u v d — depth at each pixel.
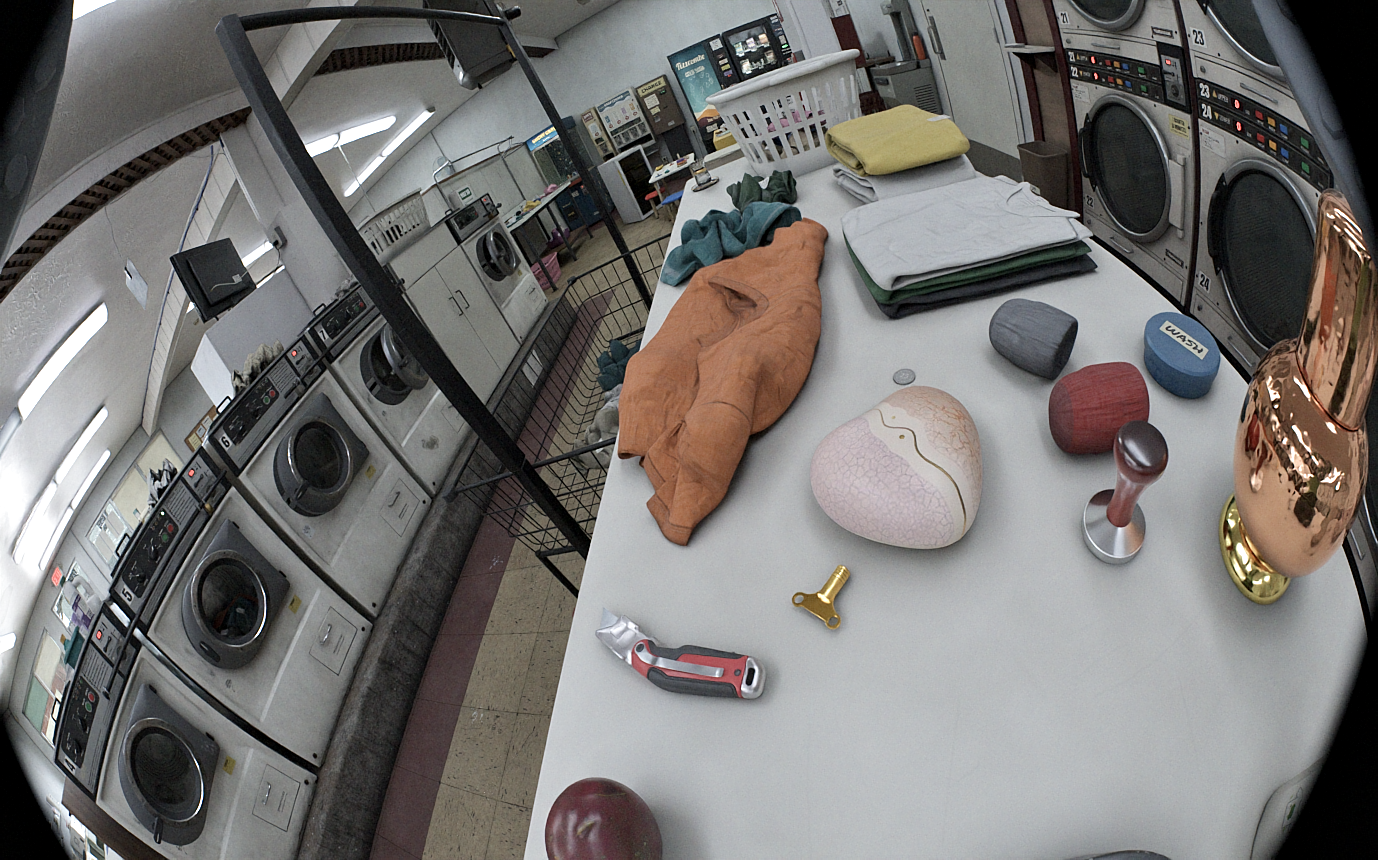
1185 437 0.209
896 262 0.492
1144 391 0.216
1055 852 0.111
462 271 2.725
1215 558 0.141
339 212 0.565
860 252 0.566
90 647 0.356
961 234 0.496
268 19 0.371
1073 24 0.941
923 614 0.268
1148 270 1.159
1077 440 0.256
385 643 1.484
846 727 0.239
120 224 1.112
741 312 0.618
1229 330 0.697
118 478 3.433
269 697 1.001
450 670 1.563
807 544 0.357
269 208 1.964
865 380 0.462
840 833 0.190
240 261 1.959
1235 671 0.085
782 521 0.385
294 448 1.389
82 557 2.283
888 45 3.173
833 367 0.501
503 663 1.494
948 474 0.270
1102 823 0.102
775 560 0.360
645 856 0.192
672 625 0.357
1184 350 0.223
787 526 0.379
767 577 0.352
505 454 0.870
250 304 1.845
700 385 0.527
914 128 0.675
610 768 0.281
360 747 1.180
